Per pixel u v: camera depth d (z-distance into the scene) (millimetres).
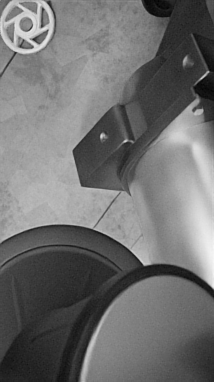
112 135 206
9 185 304
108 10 280
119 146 202
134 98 212
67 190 296
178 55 185
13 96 298
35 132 297
